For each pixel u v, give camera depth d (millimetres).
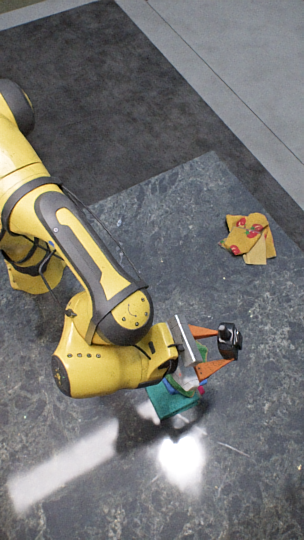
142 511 1009
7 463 1066
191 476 1044
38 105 2818
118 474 1049
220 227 1409
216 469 1051
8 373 1180
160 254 1362
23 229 634
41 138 2666
